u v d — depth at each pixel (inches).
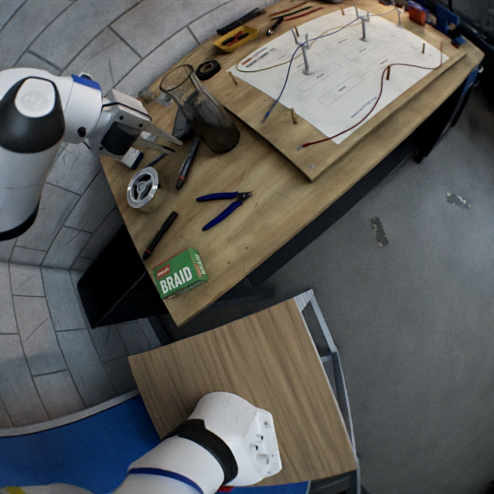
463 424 24.92
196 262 17.05
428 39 11.27
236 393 14.43
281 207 16.32
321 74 15.87
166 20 18.24
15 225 6.81
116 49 18.38
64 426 11.92
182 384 16.03
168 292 16.93
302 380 13.04
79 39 13.71
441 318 35.95
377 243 43.98
